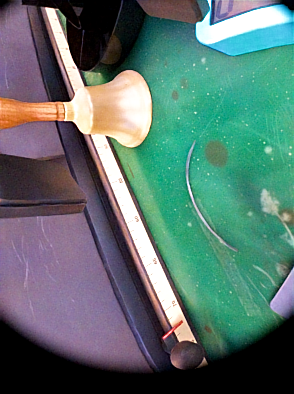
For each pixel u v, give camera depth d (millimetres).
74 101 163
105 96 163
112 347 150
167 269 201
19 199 57
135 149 207
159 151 176
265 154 104
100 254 187
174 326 171
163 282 191
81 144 243
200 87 129
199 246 158
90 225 193
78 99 161
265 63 94
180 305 187
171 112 155
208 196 141
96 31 200
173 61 143
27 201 60
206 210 145
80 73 282
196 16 63
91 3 141
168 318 174
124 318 169
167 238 191
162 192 184
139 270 194
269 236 109
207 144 134
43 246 168
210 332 163
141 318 164
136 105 171
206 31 86
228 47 90
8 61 233
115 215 215
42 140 207
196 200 152
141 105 170
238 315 134
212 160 133
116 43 166
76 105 161
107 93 165
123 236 209
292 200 96
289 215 98
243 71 104
